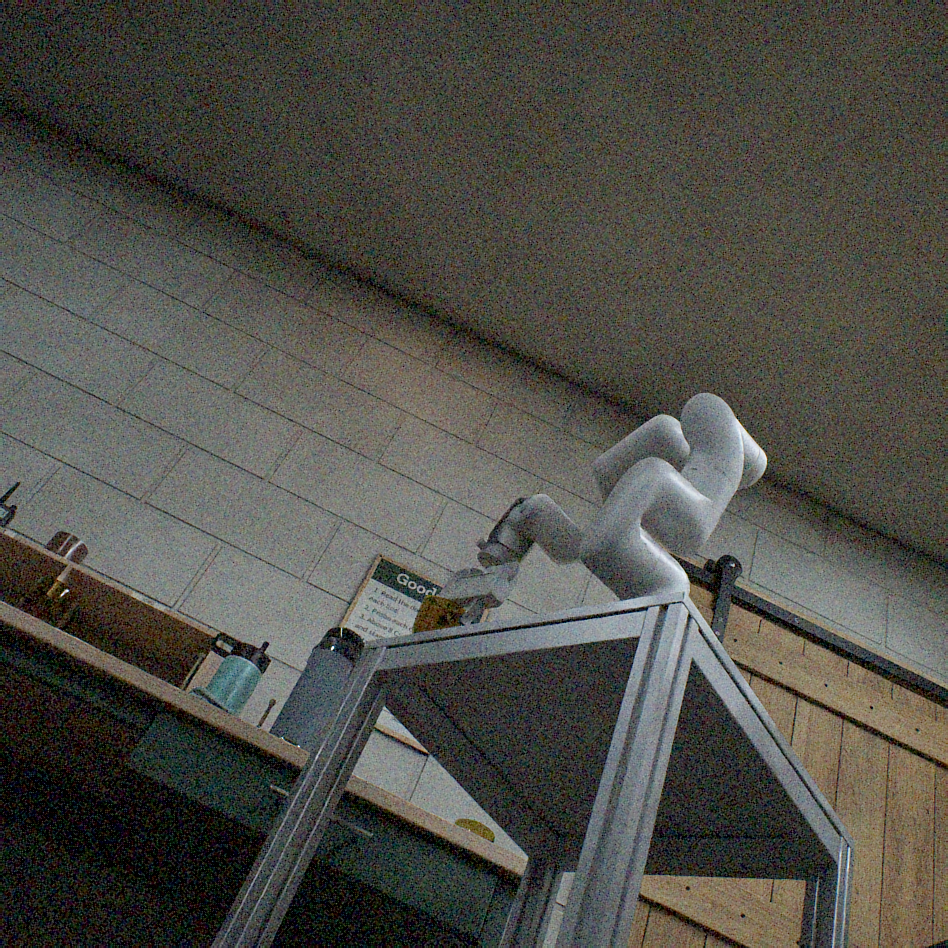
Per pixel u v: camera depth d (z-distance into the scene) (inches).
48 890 73.65
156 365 107.66
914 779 100.91
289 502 101.77
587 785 51.41
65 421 99.69
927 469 117.05
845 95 91.90
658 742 35.66
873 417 114.67
